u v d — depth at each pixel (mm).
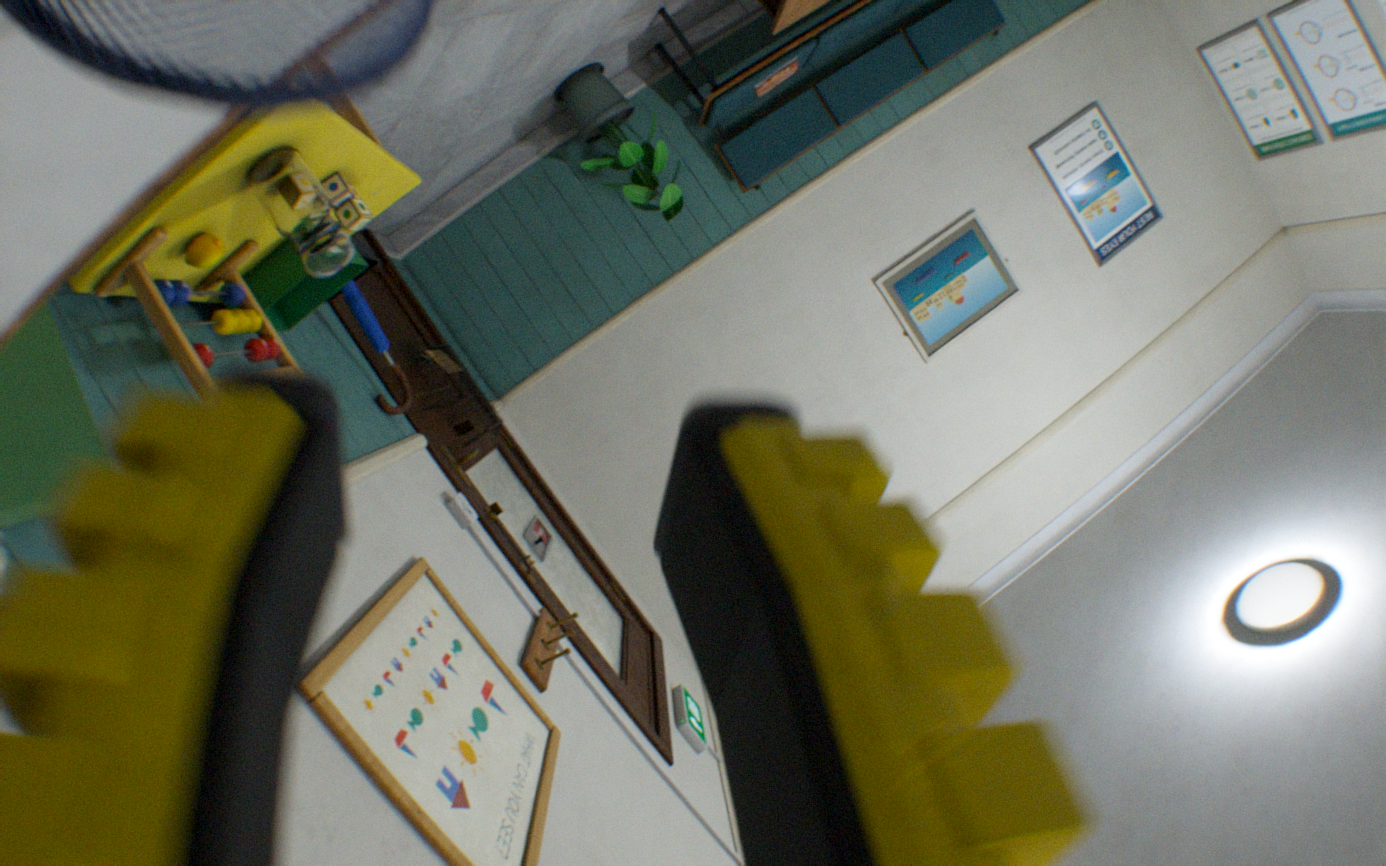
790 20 2543
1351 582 2151
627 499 3615
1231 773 1917
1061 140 3609
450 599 1672
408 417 2204
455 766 1251
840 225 3576
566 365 3543
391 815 1016
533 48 2584
